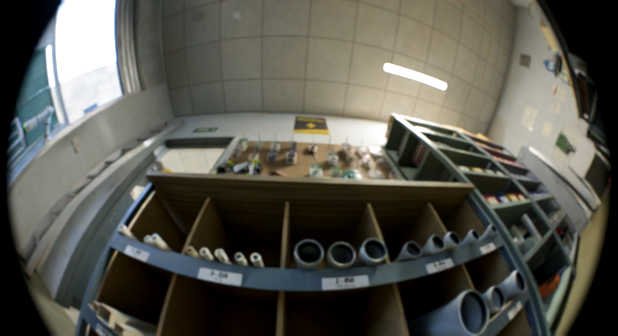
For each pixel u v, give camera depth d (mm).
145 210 449
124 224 346
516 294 190
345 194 560
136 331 150
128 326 147
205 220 492
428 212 573
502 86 1745
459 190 578
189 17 1322
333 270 347
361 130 2055
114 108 1038
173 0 1059
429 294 468
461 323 188
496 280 334
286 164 1297
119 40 698
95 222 639
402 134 1549
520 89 1321
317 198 568
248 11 1438
